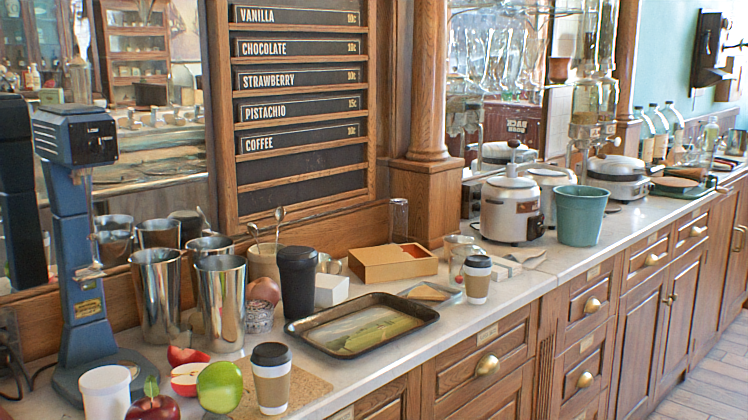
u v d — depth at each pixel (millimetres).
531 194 1887
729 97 4245
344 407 1158
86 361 1158
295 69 1549
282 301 1408
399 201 1807
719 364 3129
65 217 1089
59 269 1120
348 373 1181
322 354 1252
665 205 2414
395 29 1811
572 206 1882
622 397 2303
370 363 1218
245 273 1237
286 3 1507
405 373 1280
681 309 2666
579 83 2142
